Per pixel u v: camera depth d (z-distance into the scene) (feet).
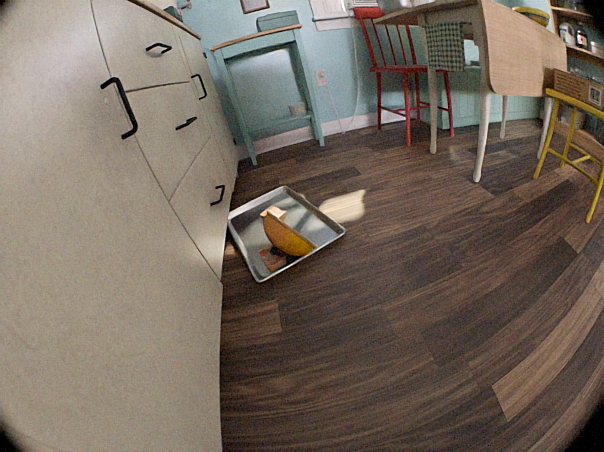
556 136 2.993
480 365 0.997
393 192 2.815
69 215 0.509
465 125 4.181
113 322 0.577
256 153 5.190
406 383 1.127
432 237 2.060
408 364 1.230
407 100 3.360
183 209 1.443
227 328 1.822
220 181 2.527
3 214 0.246
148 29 1.167
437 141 3.771
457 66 1.898
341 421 1.043
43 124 0.394
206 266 1.556
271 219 2.053
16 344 0.187
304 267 2.206
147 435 0.431
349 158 3.898
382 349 1.382
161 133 1.322
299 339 1.617
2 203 0.244
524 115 4.069
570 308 0.829
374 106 4.946
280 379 1.379
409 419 0.920
